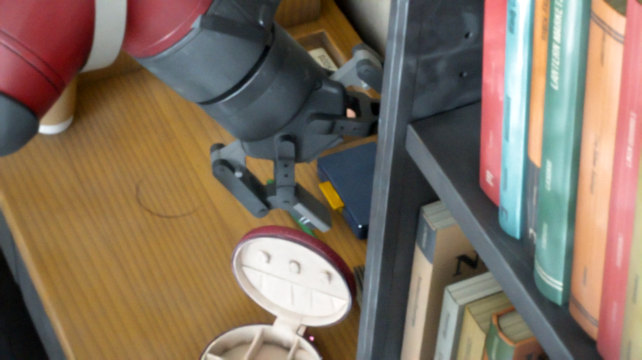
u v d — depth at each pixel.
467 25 0.970
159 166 1.631
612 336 0.866
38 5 0.927
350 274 1.404
